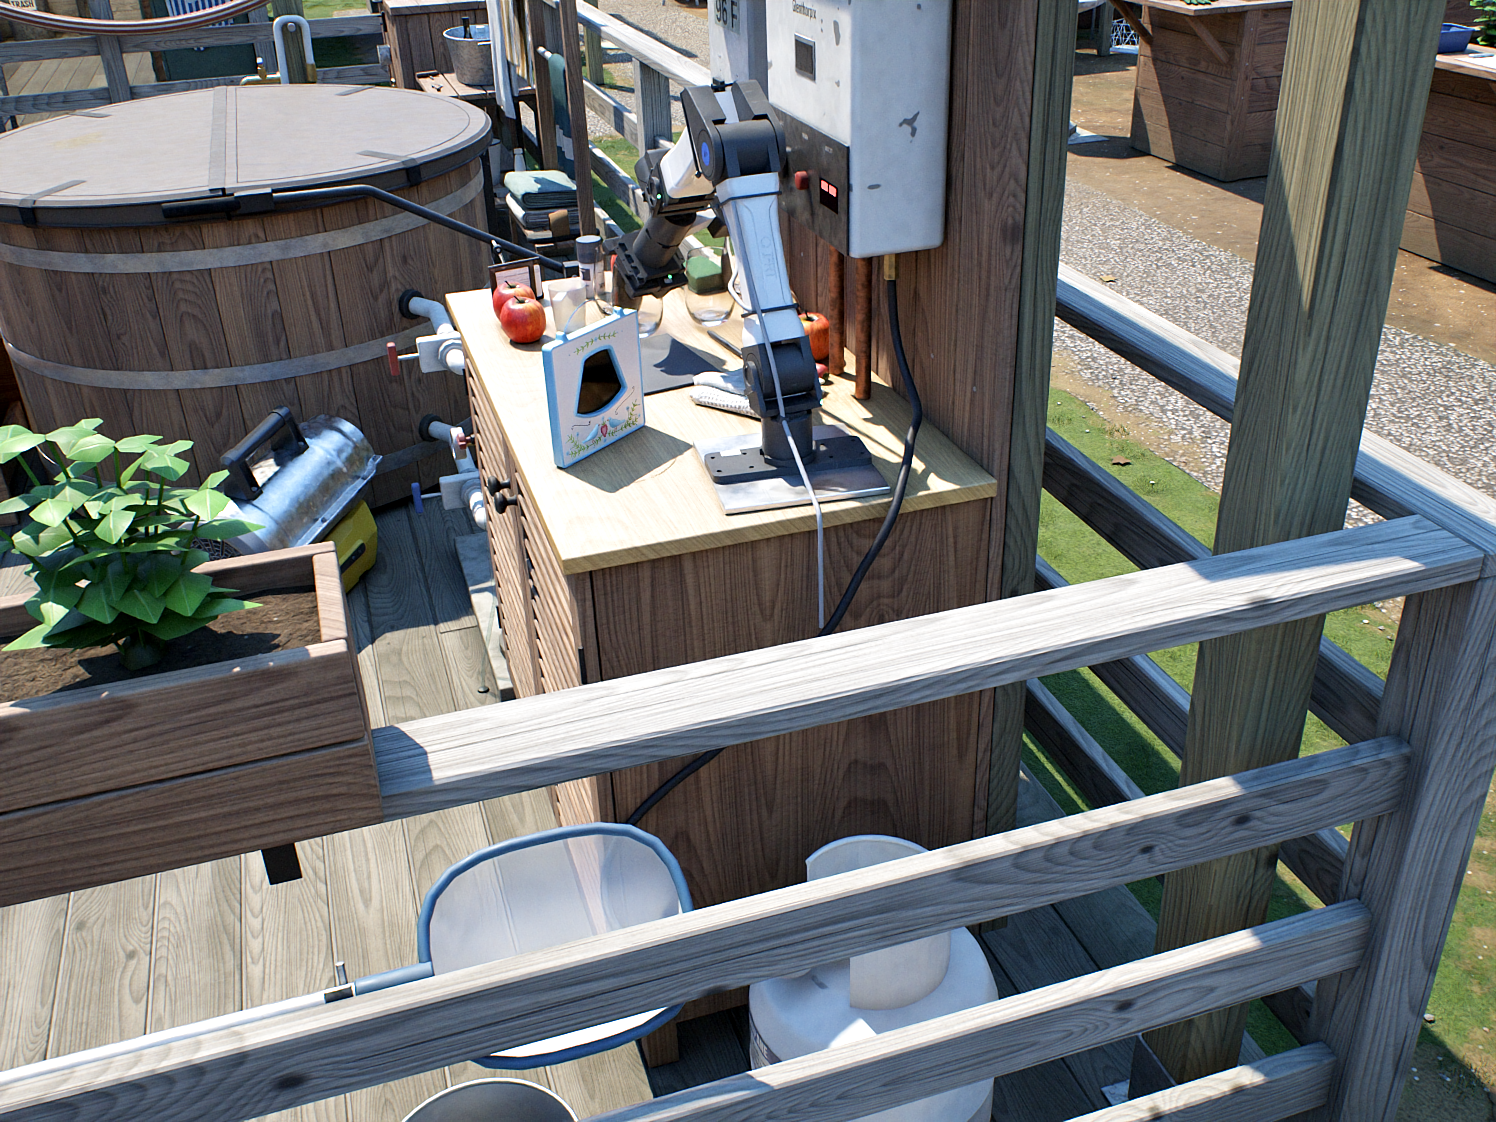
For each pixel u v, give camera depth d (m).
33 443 0.888
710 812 1.796
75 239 3.109
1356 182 1.230
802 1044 1.619
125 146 3.489
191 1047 1.156
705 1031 2.054
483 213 3.730
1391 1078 1.678
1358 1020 1.621
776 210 1.641
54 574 0.917
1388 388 4.078
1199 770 1.599
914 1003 1.624
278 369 3.280
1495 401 3.969
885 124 1.598
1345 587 1.265
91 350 3.250
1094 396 4.101
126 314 3.181
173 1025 2.100
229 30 6.601
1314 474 1.373
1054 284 1.596
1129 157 6.639
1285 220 1.288
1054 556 3.275
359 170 3.179
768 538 1.633
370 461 3.223
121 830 0.947
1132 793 2.119
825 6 1.599
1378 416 3.906
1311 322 1.286
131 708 0.908
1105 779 2.169
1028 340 1.619
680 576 1.619
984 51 1.524
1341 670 1.583
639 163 1.957
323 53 10.233
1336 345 1.307
